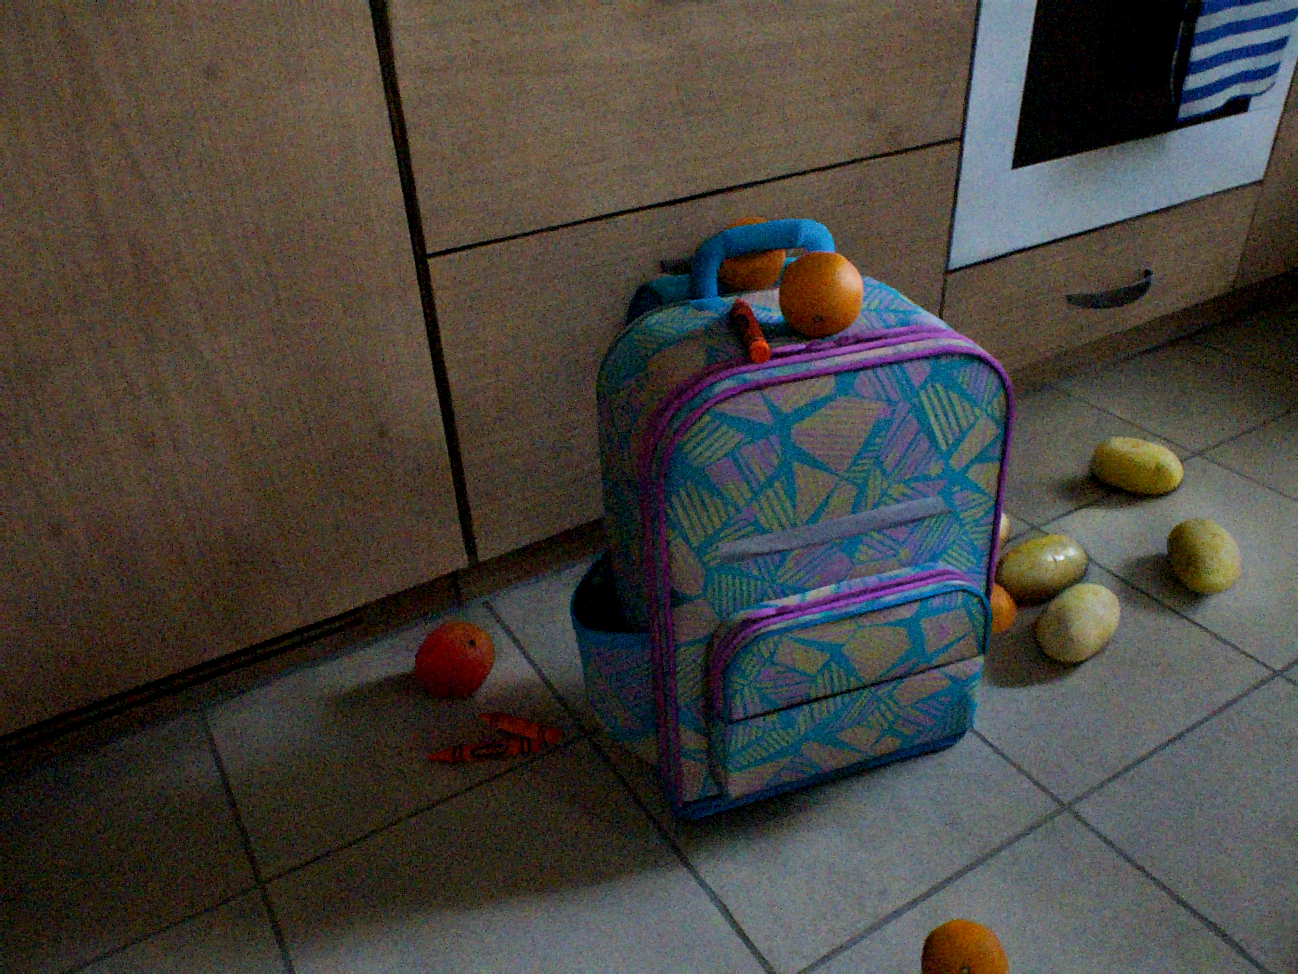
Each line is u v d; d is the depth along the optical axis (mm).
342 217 796
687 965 768
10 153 667
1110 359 1565
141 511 820
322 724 989
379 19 763
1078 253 1294
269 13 707
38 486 771
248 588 901
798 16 925
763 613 745
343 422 876
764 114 954
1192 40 1172
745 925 794
